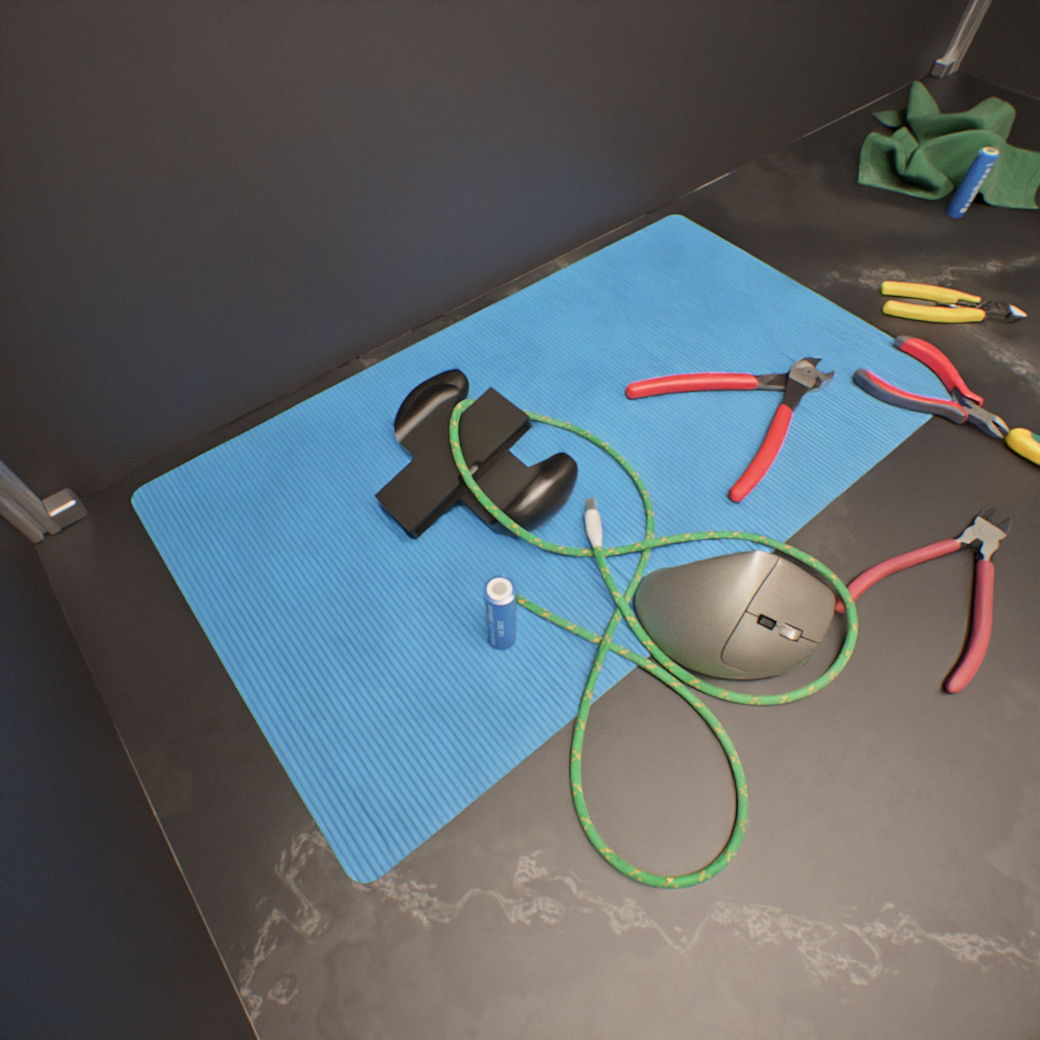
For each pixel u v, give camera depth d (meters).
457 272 0.579
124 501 0.483
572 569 0.445
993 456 0.503
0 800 0.228
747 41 0.622
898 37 0.783
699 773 0.371
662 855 0.347
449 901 0.335
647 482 0.487
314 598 0.433
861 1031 0.303
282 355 0.517
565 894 0.336
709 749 0.378
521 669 0.405
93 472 0.476
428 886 0.339
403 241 0.520
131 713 0.391
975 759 0.374
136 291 0.413
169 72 0.350
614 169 0.620
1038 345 0.575
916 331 0.587
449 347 0.574
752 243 0.665
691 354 0.567
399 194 0.490
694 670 0.400
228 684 0.402
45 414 0.426
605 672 0.403
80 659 0.402
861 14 0.707
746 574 0.371
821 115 0.787
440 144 0.485
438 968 0.318
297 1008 0.309
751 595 0.370
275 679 0.401
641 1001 0.310
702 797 0.363
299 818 0.358
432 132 0.474
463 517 0.470
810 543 0.459
